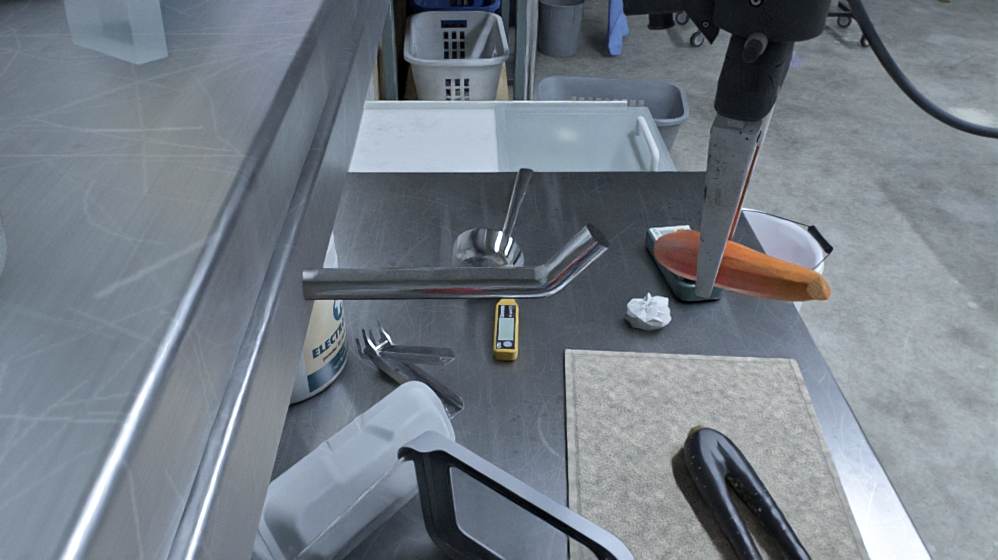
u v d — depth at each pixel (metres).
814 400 0.804
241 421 0.122
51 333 0.104
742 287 0.511
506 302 0.906
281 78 0.175
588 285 0.960
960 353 2.239
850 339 2.284
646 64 4.029
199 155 0.145
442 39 3.352
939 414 2.042
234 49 0.190
